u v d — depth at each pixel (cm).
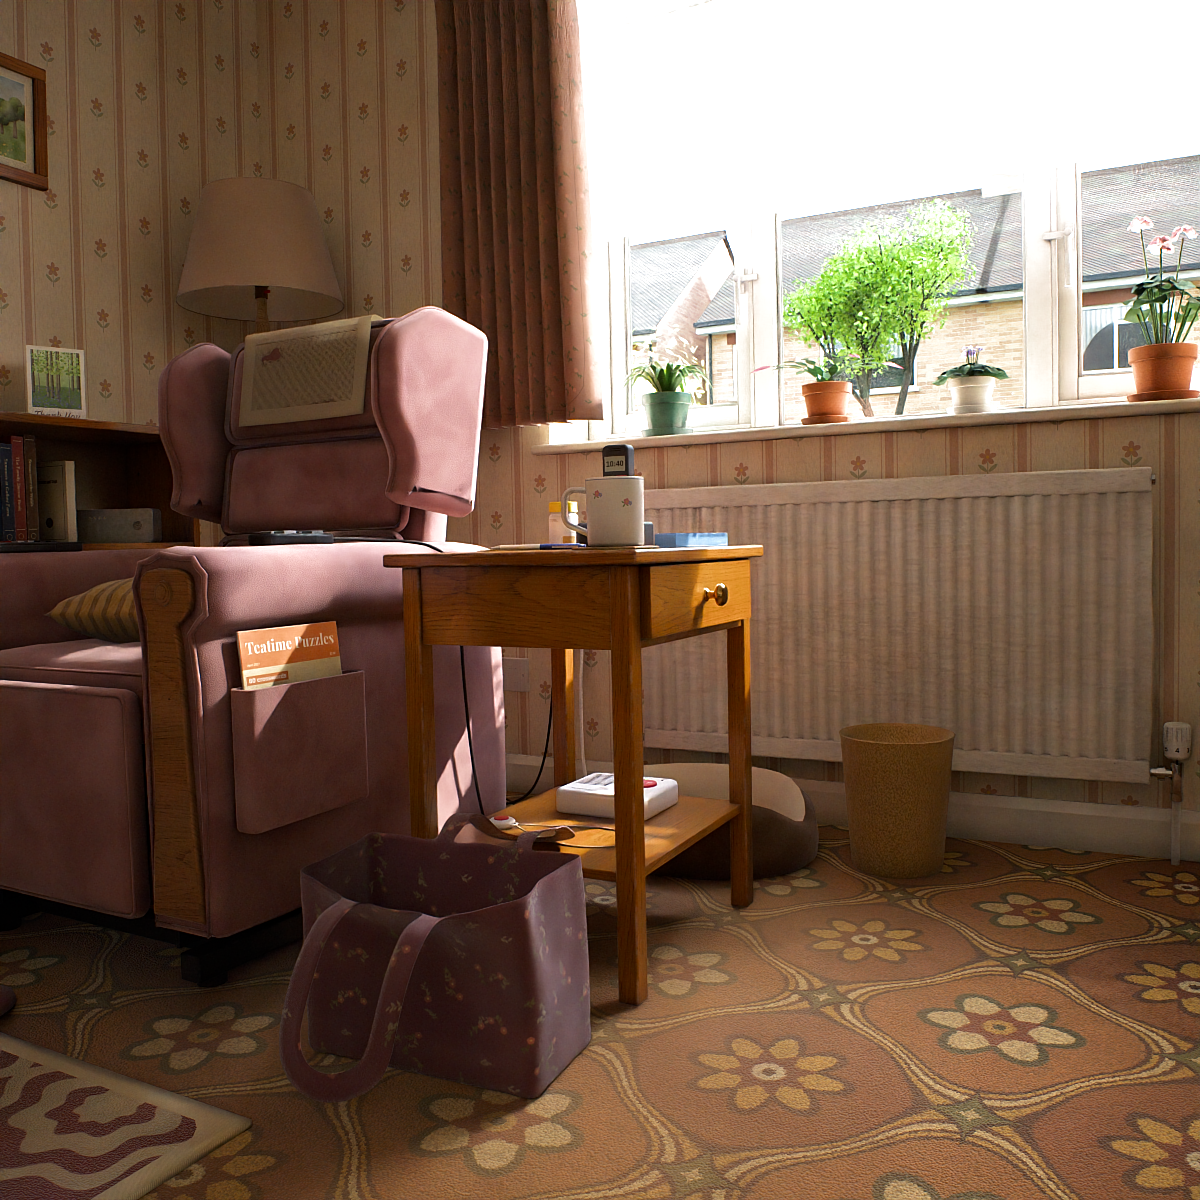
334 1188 102.4
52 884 149.6
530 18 246.7
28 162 236.9
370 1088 110.1
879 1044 129.7
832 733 225.7
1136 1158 103.5
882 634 218.9
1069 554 201.4
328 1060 128.7
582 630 143.7
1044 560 203.9
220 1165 106.4
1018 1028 132.6
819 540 224.1
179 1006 144.8
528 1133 111.7
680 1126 112.4
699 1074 123.5
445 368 190.6
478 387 197.3
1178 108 194.5
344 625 159.1
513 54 248.2
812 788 232.7
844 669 223.7
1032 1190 99.1
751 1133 110.7
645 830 164.4
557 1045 123.1
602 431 276.2
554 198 247.6
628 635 139.8
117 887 143.4
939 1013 137.7
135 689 146.6
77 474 247.5
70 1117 114.3
